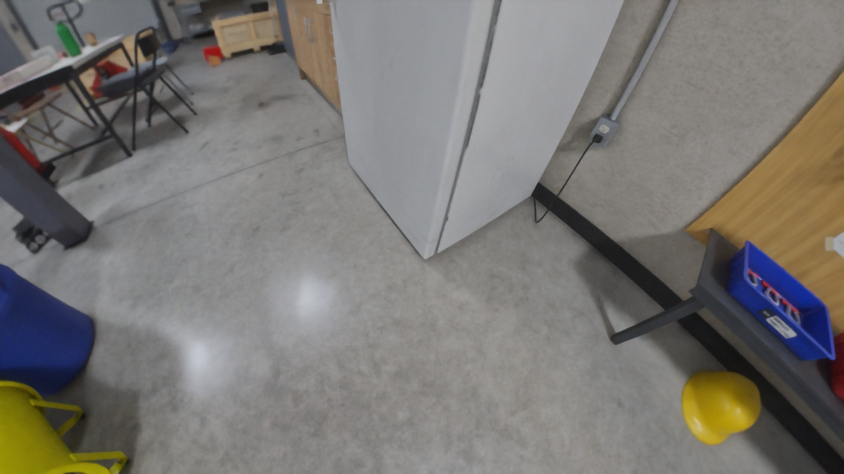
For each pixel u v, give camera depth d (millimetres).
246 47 3199
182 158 1443
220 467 472
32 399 351
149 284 832
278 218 1115
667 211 710
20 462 206
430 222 775
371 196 1231
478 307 847
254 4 4427
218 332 740
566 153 1004
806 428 328
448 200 724
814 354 251
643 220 797
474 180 731
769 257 416
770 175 413
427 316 825
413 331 787
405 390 658
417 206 812
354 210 1164
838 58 222
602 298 849
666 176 682
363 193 1245
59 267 820
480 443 553
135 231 1013
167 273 876
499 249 1024
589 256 991
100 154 1498
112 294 778
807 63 279
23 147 693
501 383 666
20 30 2629
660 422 522
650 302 819
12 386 327
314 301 850
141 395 559
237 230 1056
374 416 606
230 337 734
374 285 904
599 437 528
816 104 284
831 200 294
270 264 946
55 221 808
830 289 307
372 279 921
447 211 784
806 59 279
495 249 1024
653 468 439
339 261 971
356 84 858
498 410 612
